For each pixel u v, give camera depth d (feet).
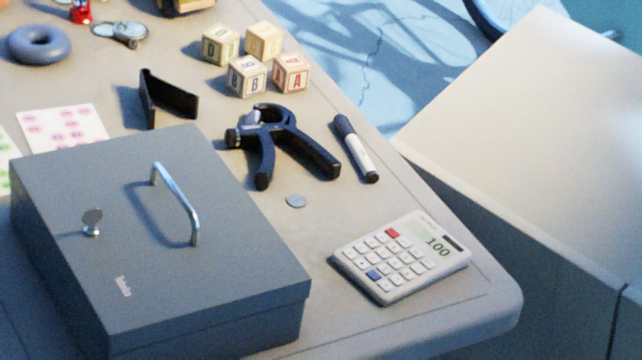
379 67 10.782
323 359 4.644
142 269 4.440
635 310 5.237
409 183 5.536
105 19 6.226
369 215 5.326
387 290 4.905
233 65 5.831
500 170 5.679
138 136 5.030
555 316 5.713
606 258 5.349
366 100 10.368
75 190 4.723
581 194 5.564
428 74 10.800
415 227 5.208
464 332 4.909
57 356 4.484
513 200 5.570
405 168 5.617
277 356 4.624
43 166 4.806
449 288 5.039
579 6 10.160
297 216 5.257
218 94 5.864
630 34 9.747
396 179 5.545
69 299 4.487
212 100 5.820
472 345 6.520
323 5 11.456
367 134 5.778
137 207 4.695
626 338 5.418
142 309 4.289
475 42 11.312
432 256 5.087
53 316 4.631
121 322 4.229
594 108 5.862
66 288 4.492
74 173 4.798
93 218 4.515
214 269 4.490
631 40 9.745
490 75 6.037
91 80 5.811
